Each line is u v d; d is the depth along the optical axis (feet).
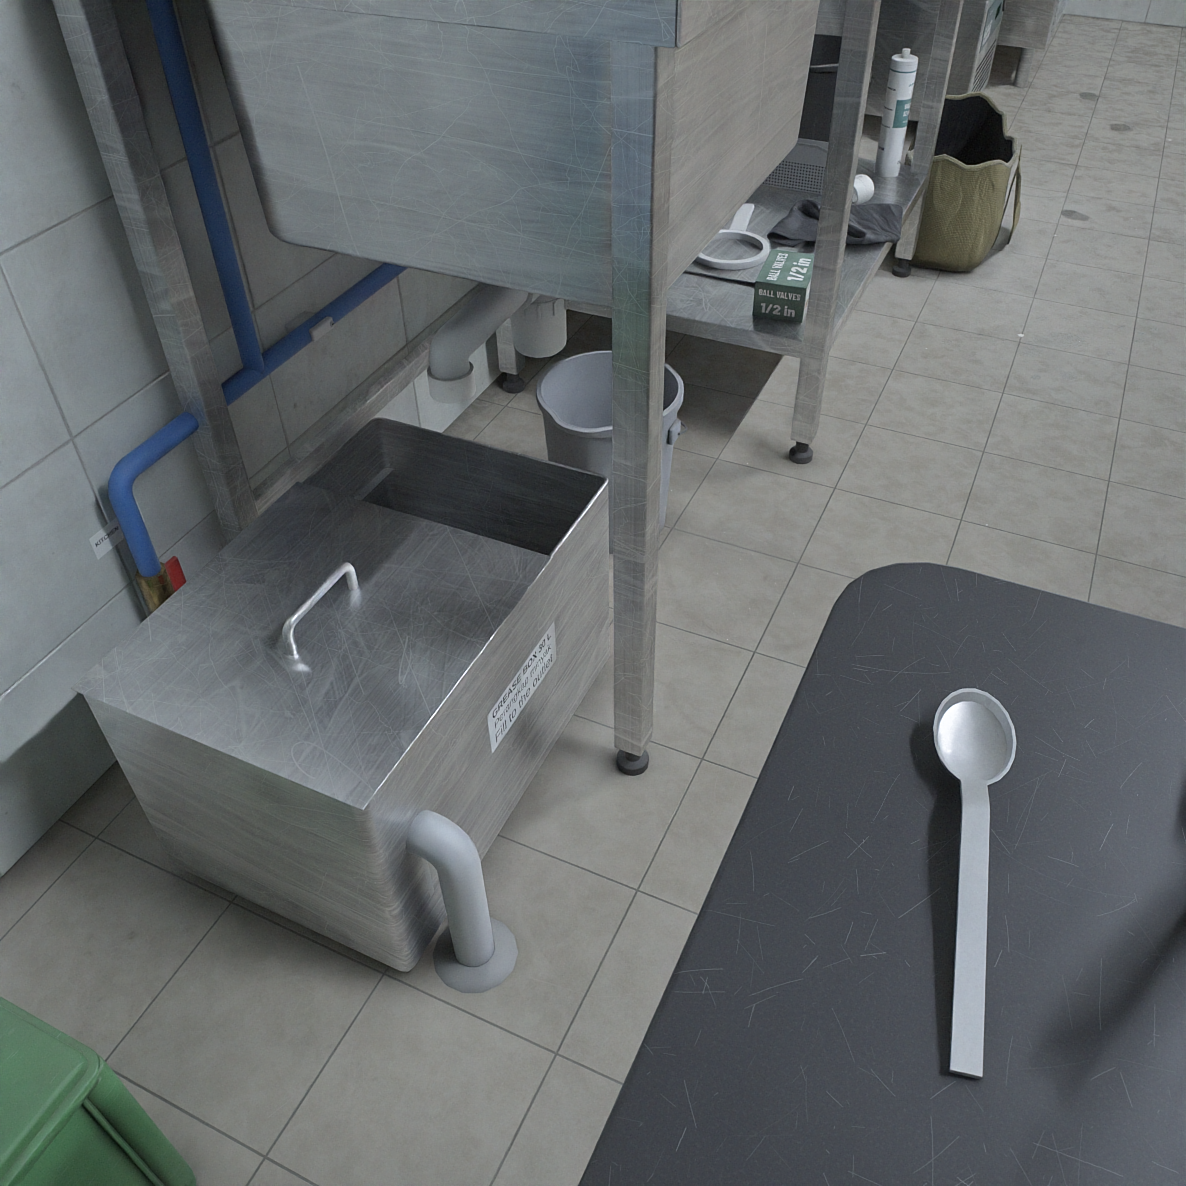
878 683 1.233
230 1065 3.331
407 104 2.854
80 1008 3.476
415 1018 3.439
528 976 3.542
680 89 2.682
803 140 6.765
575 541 3.747
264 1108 3.231
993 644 1.276
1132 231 7.775
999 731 1.161
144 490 3.970
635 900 3.748
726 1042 0.923
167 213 3.435
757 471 5.622
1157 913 1.006
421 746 3.060
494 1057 3.341
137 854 3.919
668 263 3.025
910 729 1.181
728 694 4.460
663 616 4.816
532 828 3.980
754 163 3.510
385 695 3.113
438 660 3.215
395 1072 3.309
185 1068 3.325
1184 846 1.061
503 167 2.858
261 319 4.300
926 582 1.360
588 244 2.907
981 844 1.033
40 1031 2.516
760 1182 0.838
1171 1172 0.835
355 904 3.273
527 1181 3.067
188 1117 3.213
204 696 3.121
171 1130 3.184
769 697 4.444
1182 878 1.034
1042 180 8.506
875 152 8.995
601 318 6.888
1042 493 5.444
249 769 2.978
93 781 4.154
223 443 4.002
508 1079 3.289
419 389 5.578
